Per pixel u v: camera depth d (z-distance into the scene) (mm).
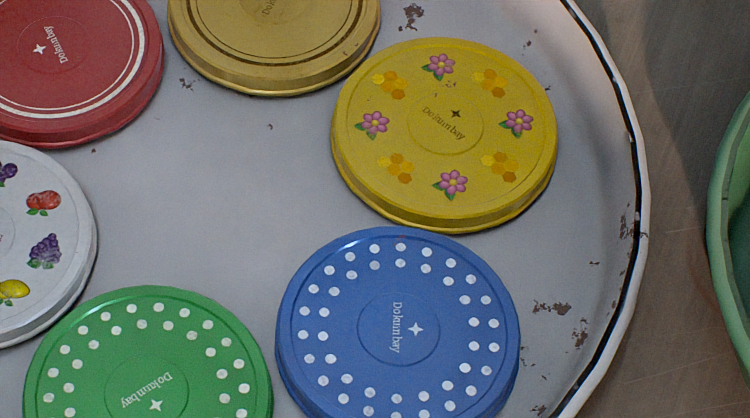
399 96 558
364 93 559
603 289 521
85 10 582
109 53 570
